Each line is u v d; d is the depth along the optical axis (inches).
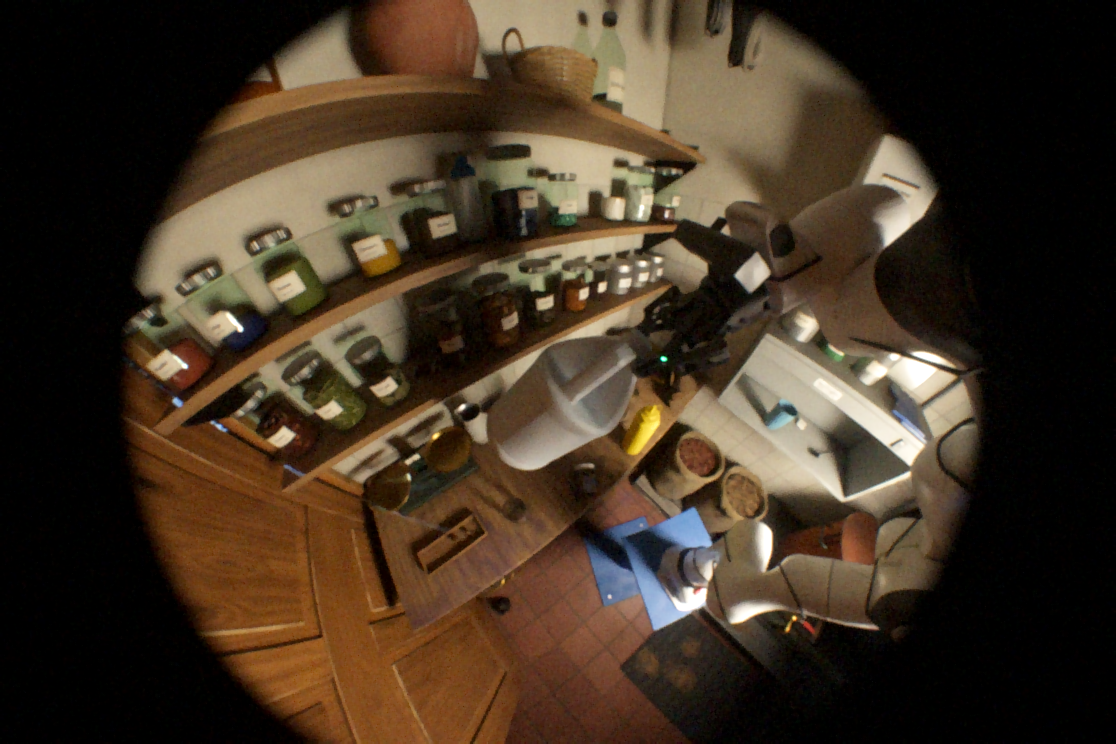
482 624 31.69
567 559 45.95
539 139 16.33
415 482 24.59
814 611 6.41
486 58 8.81
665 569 21.90
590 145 19.43
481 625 31.14
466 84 6.36
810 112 8.70
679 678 24.76
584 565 44.77
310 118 4.20
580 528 51.09
